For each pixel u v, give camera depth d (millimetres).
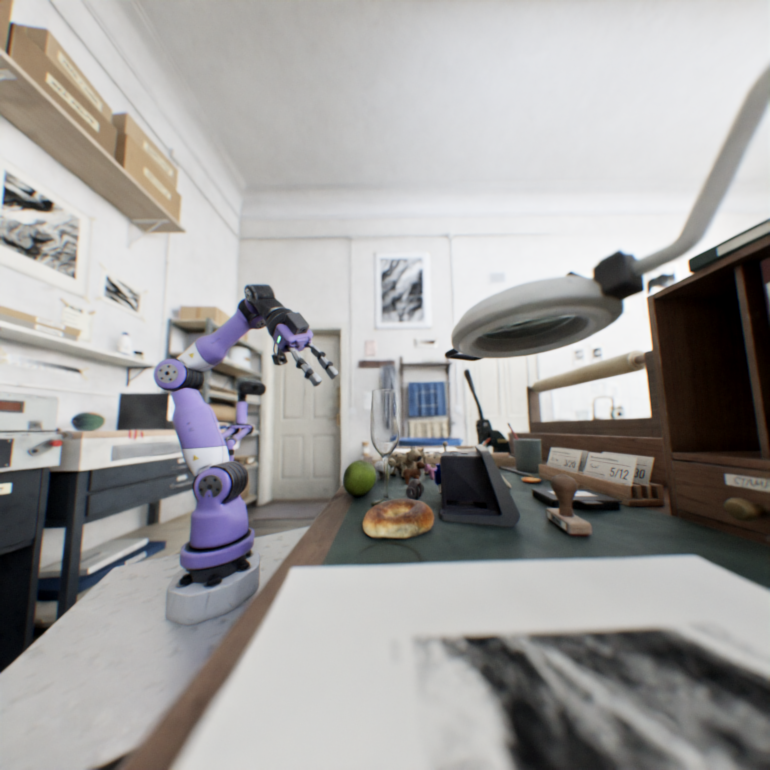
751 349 304
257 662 132
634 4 1725
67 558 932
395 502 372
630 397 2970
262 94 2156
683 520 355
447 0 1696
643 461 453
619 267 220
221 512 438
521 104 2253
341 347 3015
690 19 1794
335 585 190
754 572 230
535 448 725
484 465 380
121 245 1755
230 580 424
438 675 124
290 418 3122
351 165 2752
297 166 2753
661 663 129
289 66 1992
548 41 1885
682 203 3165
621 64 2013
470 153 2652
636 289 227
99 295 1612
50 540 1363
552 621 157
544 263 3132
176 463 1397
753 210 3187
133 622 391
